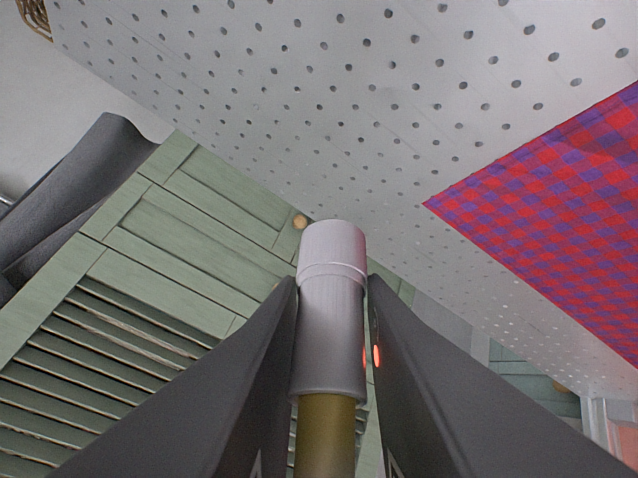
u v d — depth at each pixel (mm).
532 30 208
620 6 183
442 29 220
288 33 258
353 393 63
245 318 737
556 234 329
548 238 337
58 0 307
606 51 201
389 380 64
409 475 52
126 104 1200
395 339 58
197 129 387
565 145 254
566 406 846
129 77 356
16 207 723
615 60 203
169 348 692
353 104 294
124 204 677
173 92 352
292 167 384
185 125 388
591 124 236
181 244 716
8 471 484
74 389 555
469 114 261
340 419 61
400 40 234
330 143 334
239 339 57
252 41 274
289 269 822
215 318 693
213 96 337
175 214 724
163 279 668
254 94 317
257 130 355
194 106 358
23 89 1046
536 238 343
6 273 638
